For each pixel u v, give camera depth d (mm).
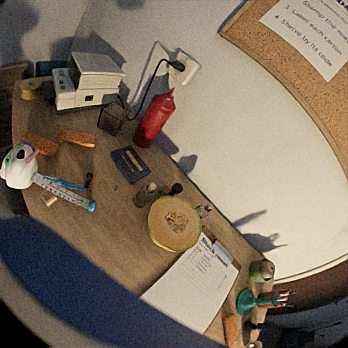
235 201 480
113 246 238
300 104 291
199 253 344
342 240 284
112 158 378
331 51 188
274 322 672
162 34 414
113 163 377
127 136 477
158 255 284
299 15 190
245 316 232
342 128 237
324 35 179
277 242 438
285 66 273
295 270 421
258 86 339
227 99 393
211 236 410
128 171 373
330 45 182
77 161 303
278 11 215
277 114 337
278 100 325
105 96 443
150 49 457
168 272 261
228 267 354
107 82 400
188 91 443
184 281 262
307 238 369
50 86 295
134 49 492
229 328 178
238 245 448
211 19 323
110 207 294
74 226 210
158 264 267
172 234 274
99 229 244
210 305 234
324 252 333
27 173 142
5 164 101
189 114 467
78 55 326
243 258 415
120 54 538
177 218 311
